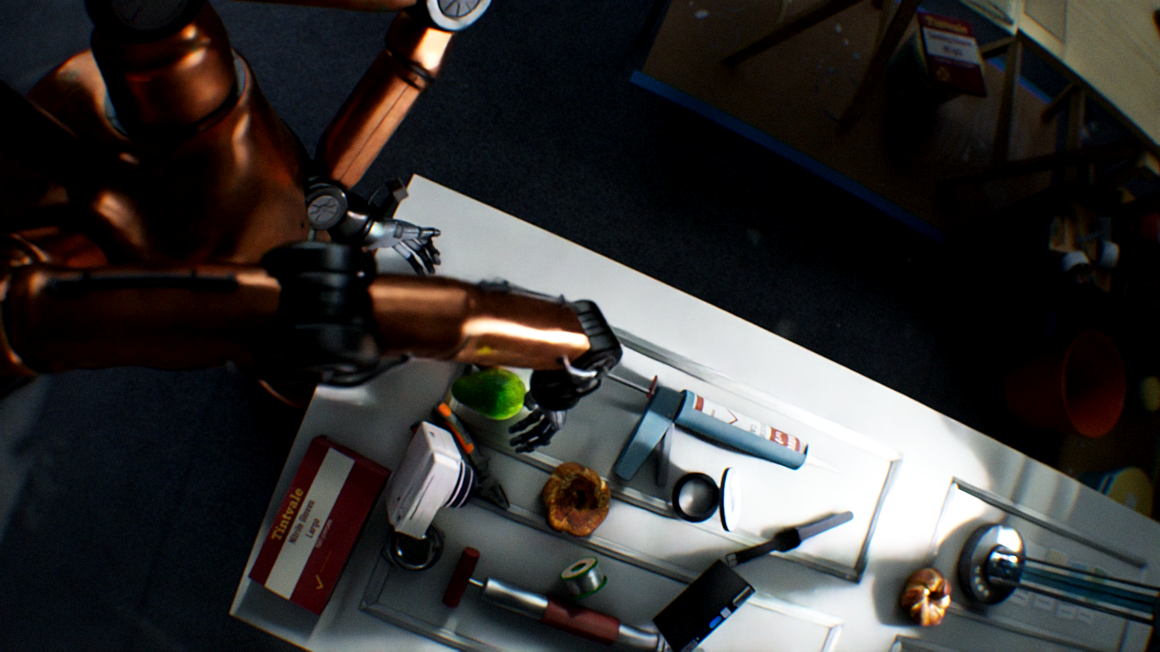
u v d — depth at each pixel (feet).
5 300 1.185
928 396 6.325
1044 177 6.973
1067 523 3.669
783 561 3.324
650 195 6.084
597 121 6.091
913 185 6.589
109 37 1.499
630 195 6.053
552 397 2.367
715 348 3.399
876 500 3.450
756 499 3.340
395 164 5.746
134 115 1.730
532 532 3.145
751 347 3.431
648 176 6.103
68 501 4.905
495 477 3.149
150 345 1.313
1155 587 2.250
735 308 6.085
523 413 3.207
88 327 1.248
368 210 2.612
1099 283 5.152
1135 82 4.332
